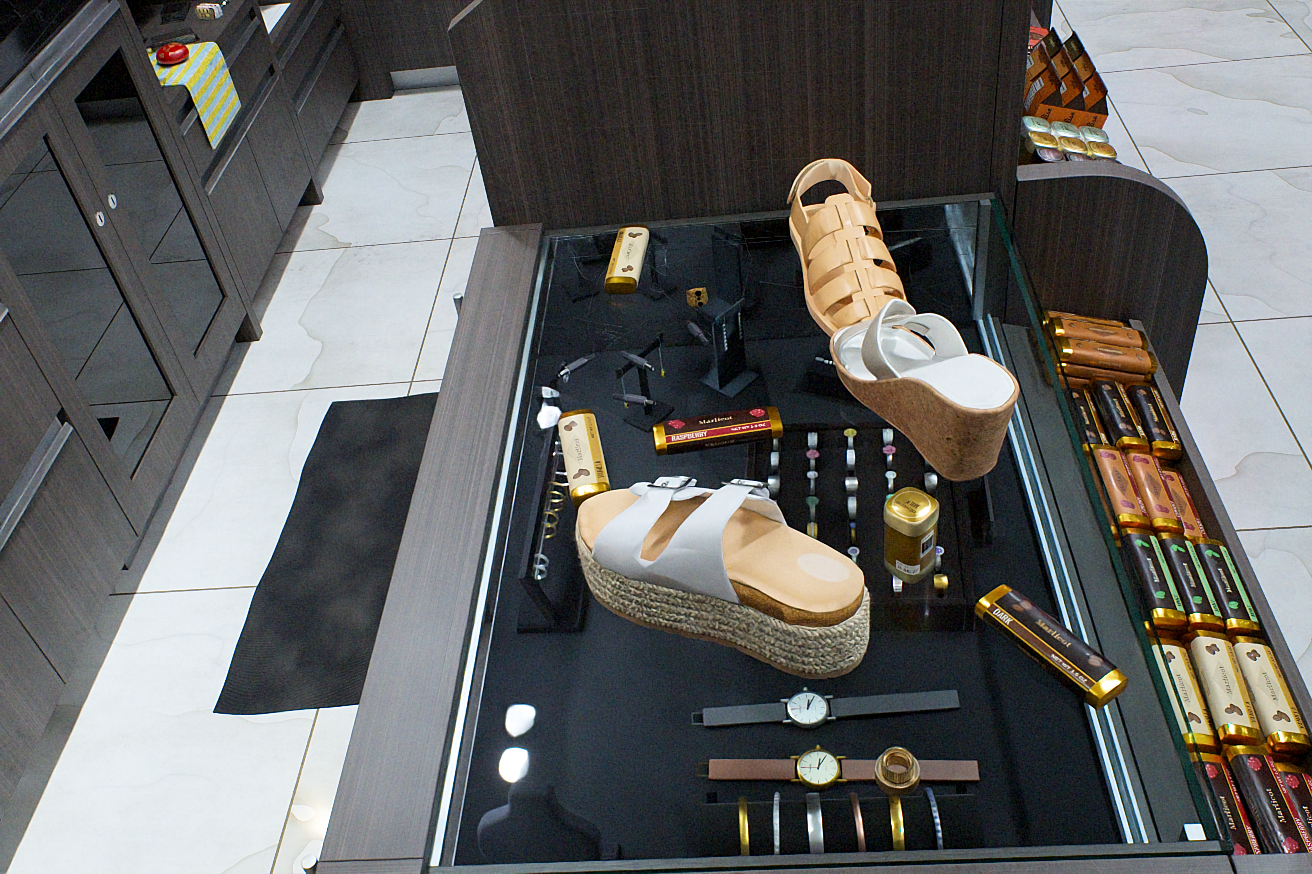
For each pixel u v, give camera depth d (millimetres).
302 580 2368
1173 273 1454
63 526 2139
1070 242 1429
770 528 913
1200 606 1139
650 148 1362
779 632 875
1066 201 1393
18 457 2026
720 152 1363
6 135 2052
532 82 1313
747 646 913
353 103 3987
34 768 2106
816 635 859
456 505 1080
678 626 932
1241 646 1111
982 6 1244
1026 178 1379
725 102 1322
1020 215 1407
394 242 3294
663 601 919
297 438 2707
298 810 1981
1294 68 3444
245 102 3024
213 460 2683
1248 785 998
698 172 1381
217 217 2826
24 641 2009
